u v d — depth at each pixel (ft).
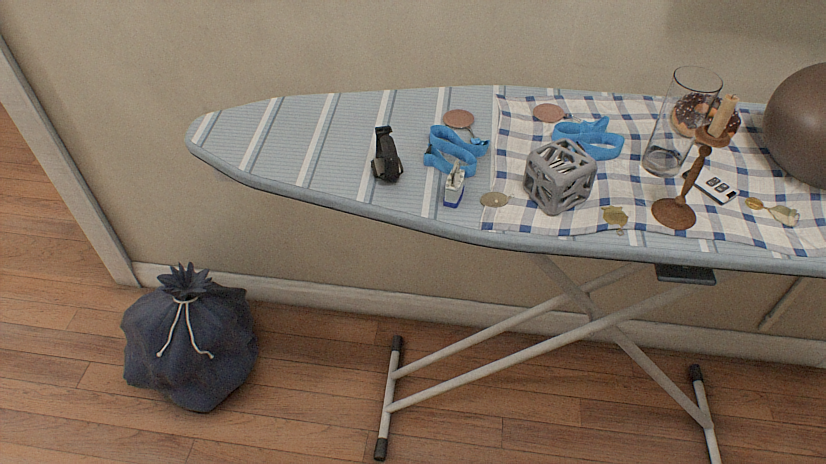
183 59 3.712
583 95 3.136
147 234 5.209
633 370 5.203
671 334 5.155
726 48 3.157
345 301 5.475
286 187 2.653
